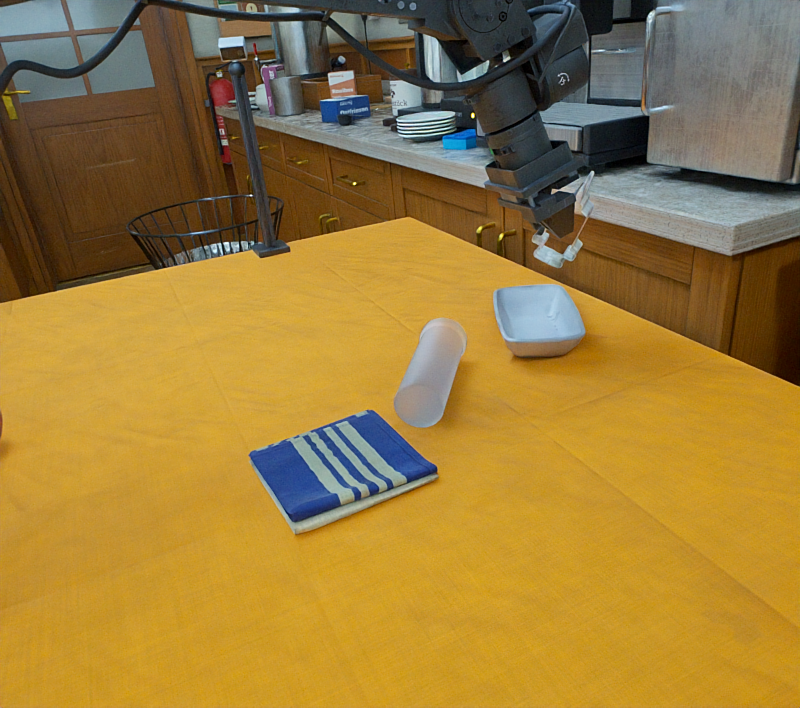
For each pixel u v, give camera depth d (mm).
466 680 389
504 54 1567
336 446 611
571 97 1323
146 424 700
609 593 437
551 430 617
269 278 1104
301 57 2846
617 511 508
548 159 628
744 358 891
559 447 591
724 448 567
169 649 430
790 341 924
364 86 2561
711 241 797
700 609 419
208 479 598
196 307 1010
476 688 384
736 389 651
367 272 1083
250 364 809
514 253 1241
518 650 404
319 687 394
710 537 474
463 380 721
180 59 3499
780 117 796
